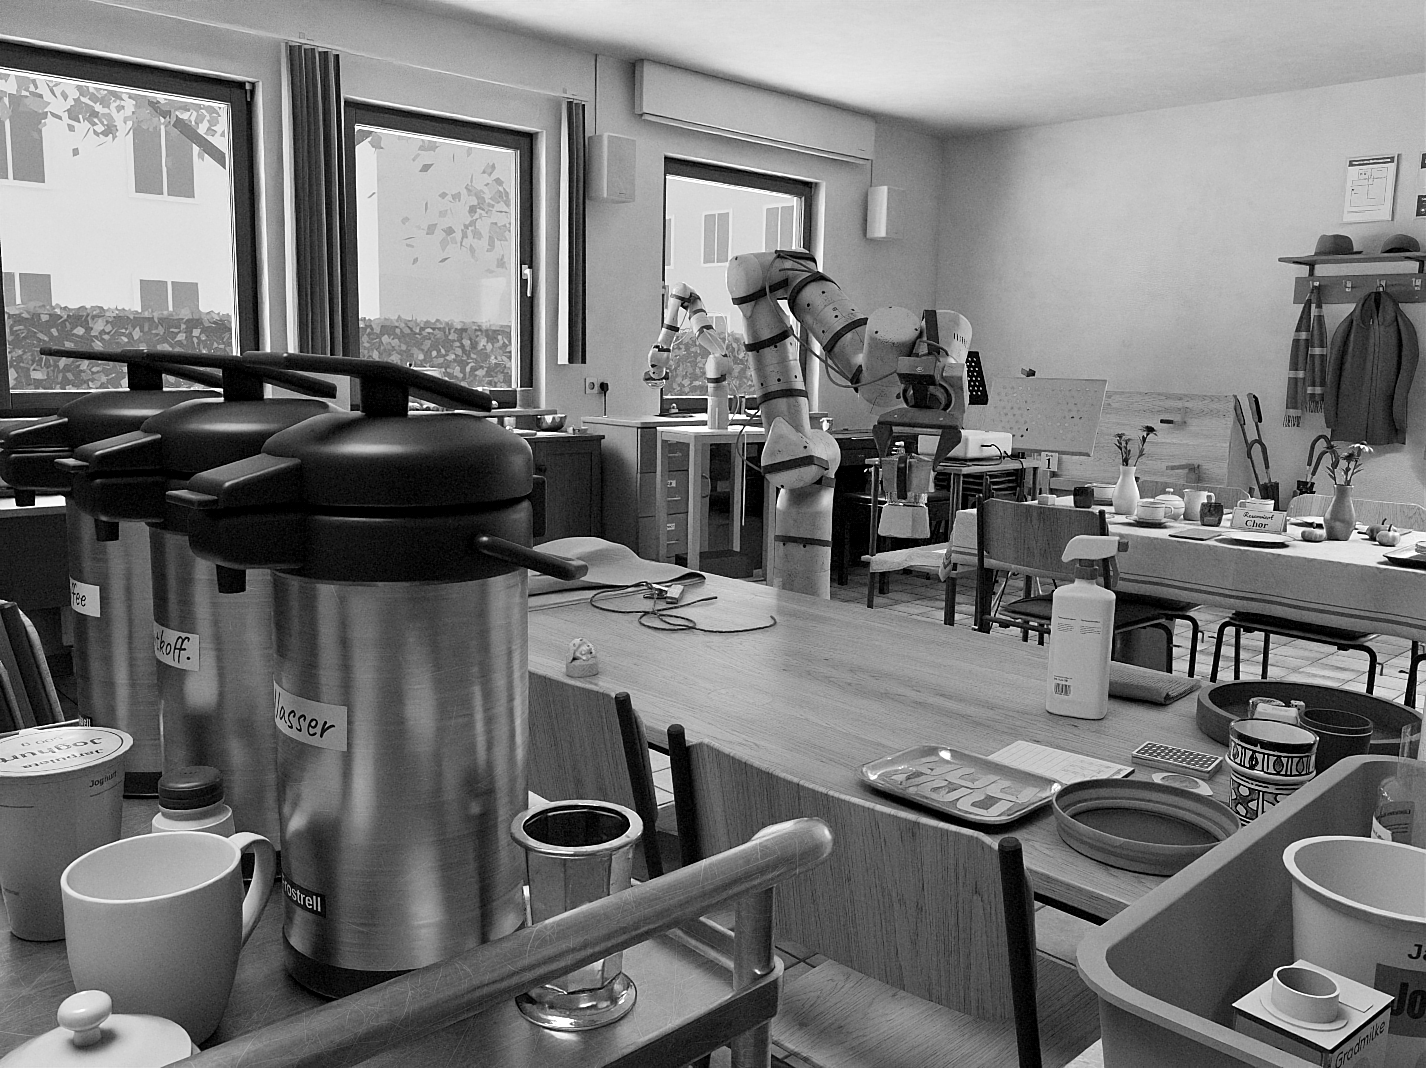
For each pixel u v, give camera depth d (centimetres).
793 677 175.2
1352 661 489.0
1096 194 677.8
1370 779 74.1
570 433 534.2
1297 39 502.1
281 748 67.7
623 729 138.3
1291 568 300.7
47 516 398.6
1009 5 465.3
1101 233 677.7
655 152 588.1
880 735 149.0
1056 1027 136.1
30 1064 48.1
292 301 459.4
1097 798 125.2
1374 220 571.7
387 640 63.6
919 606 580.6
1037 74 575.5
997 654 191.7
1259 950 61.9
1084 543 156.1
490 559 65.7
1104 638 155.3
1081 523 330.3
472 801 67.1
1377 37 495.5
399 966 66.5
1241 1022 47.8
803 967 233.7
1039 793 129.1
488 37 514.7
